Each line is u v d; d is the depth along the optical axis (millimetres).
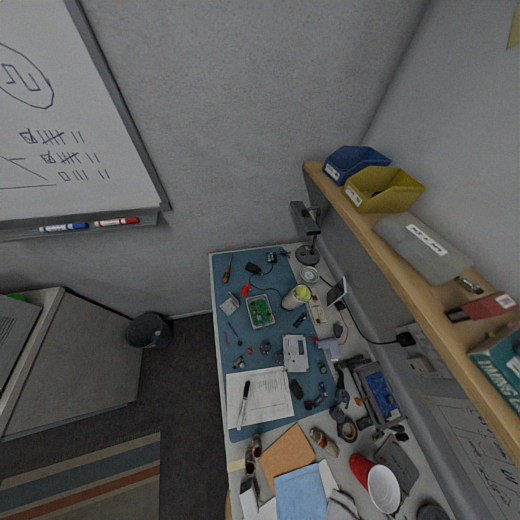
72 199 444
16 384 516
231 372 523
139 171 433
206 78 326
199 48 291
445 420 397
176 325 1407
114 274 773
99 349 877
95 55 260
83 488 842
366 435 462
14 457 872
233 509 362
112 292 893
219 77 330
